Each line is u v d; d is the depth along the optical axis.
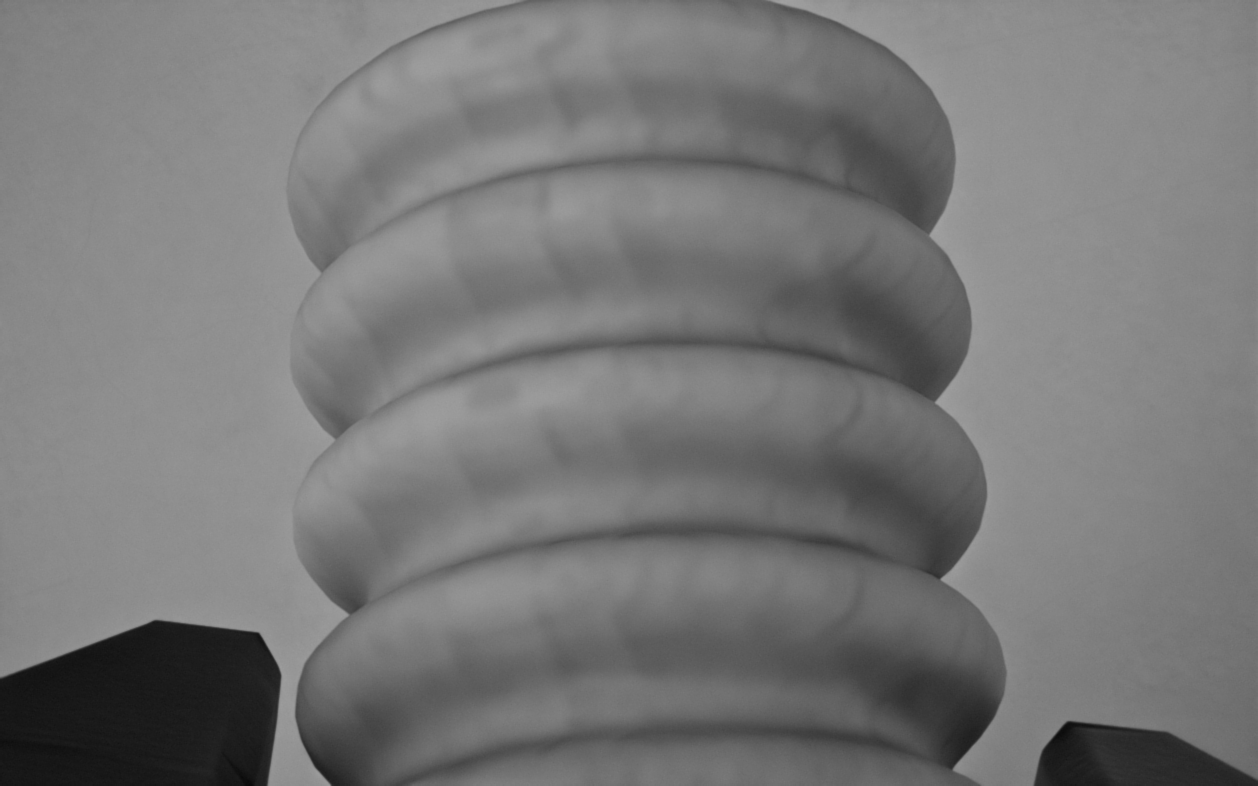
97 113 0.423
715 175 0.090
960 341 0.098
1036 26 0.345
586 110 0.093
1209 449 0.327
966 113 0.349
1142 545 0.330
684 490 0.088
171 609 0.404
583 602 0.085
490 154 0.093
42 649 0.415
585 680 0.086
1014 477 0.340
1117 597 0.331
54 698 0.092
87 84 0.425
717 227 0.090
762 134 0.094
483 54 0.093
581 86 0.092
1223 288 0.329
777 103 0.093
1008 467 0.340
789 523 0.089
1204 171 0.332
